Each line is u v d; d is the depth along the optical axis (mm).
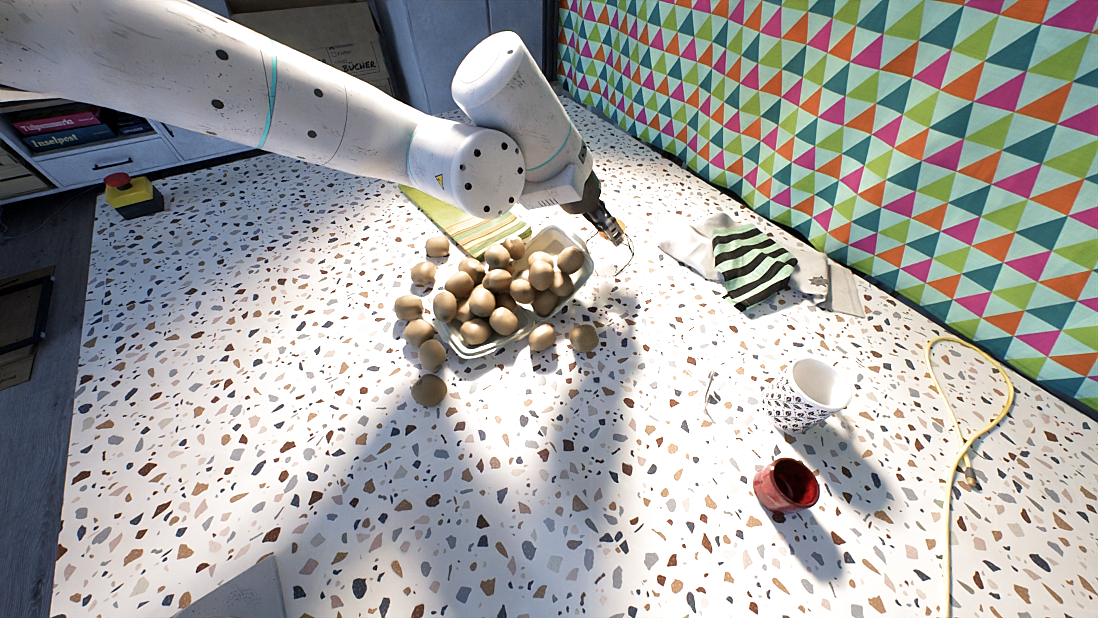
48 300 1524
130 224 799
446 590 424
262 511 467
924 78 599
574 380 601
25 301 1527
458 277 624
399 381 588
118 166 1868
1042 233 567
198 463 499
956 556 465
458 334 633
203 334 629
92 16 257
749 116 845
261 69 325
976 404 602
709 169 983
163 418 536
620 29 1043
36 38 252
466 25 2137
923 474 528
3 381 1323
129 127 1835
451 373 600
